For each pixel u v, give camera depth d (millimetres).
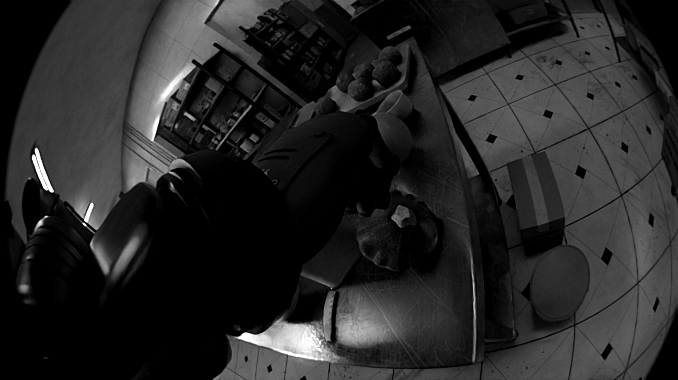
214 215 54
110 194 3719
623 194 481
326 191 90
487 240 820
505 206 1048
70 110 700
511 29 1159
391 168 155
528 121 1108
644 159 310
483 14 1120
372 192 154
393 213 249
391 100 419
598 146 673
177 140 3671
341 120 116
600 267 516
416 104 405
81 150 1417
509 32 1169
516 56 1338
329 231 92
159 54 1899
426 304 230
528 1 1069
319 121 119
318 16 4232
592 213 643
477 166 890
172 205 53
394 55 503
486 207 884
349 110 531
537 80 1126
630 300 255
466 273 217
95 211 2835
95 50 603
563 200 803
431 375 877
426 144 342
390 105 424
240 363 1895
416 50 515
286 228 69
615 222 504
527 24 1041
